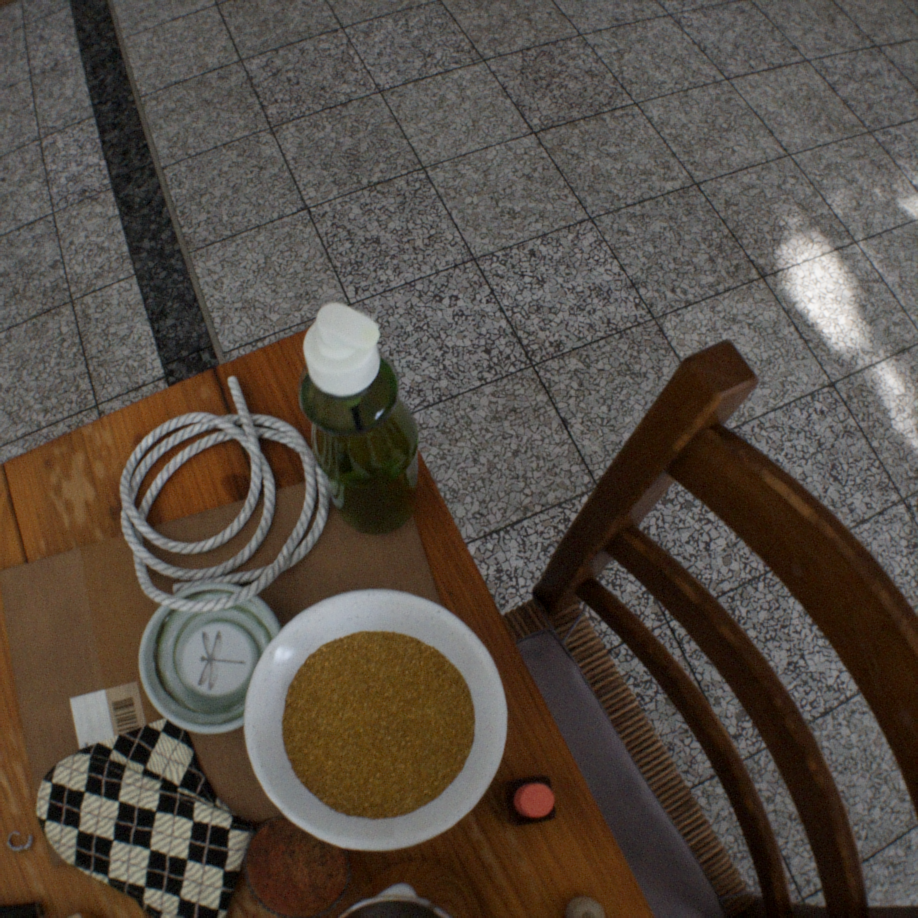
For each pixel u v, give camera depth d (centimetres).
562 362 151.0
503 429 146.0
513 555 137.4
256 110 176.3
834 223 163.8
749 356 151.4
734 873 76.7
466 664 49.7
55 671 53.3
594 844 49.5
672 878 72.3
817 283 157.9
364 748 48.7
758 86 179.4
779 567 51.8
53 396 149.4
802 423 146.2
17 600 55.2
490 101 176.3
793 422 146.2
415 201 165.4
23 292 158.7
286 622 54.7
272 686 48.8
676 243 161.2
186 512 58.1
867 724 125.3
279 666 49.2
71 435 60.5
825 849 56.8
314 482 57.6
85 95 180.6
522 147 170.9
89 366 151.7
